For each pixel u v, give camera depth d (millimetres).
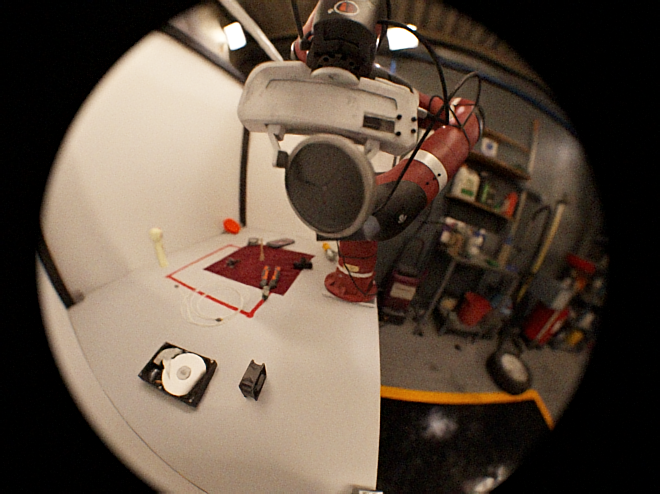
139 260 497
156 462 75
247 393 218
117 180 330
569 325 902
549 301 761
